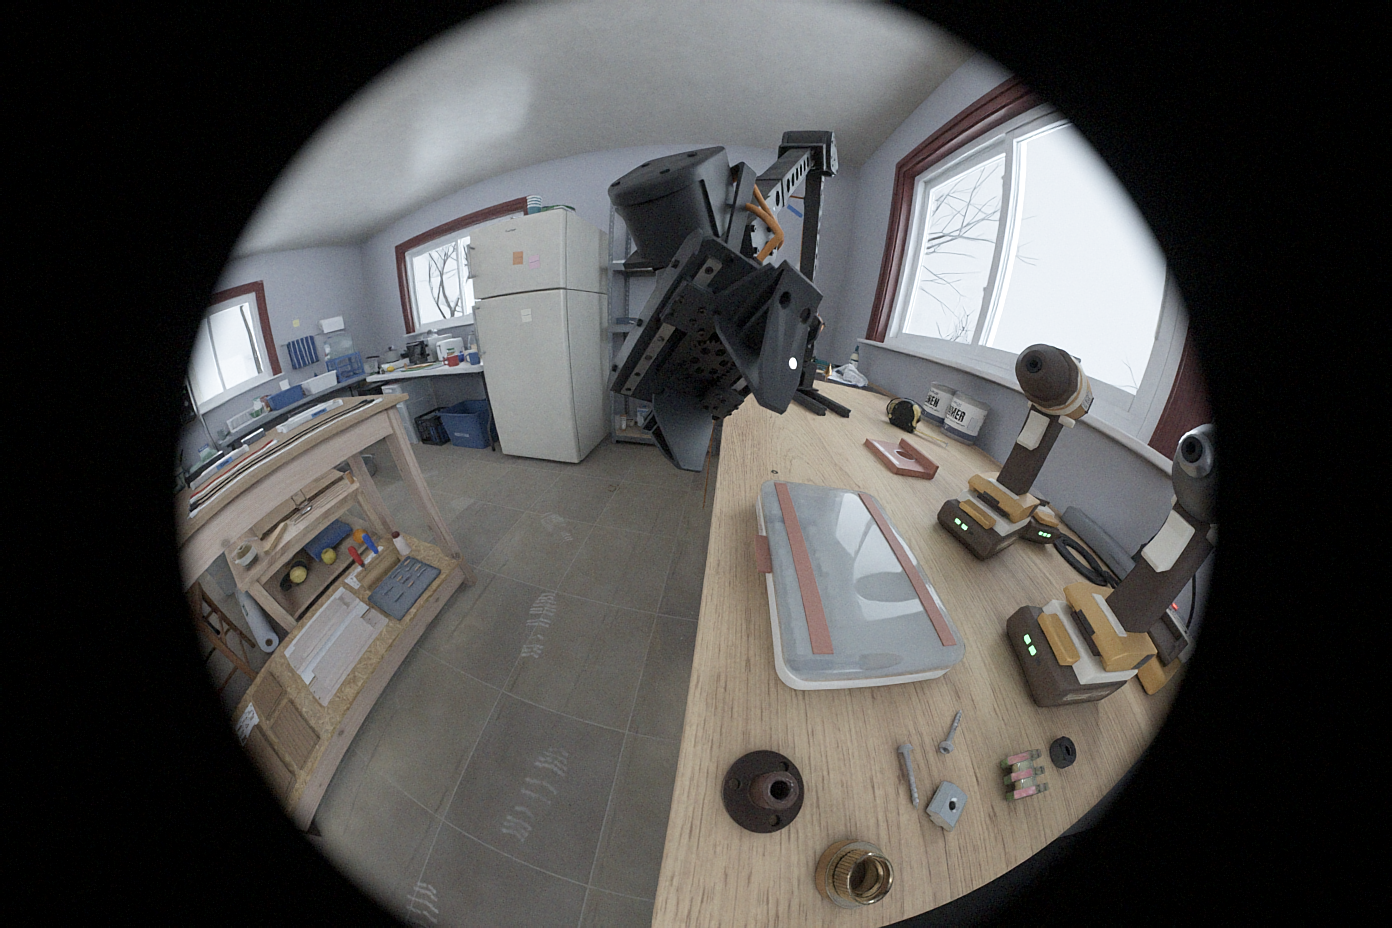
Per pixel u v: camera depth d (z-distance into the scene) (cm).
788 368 11.0
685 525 153.4
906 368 101.0
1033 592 18.0
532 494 163.4
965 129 32.9
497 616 94.0
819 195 36.8
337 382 167.7
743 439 41.4
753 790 8.1
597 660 87.4
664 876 5.7
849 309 160.2
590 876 33.2
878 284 117.2
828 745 10.5
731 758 10.2
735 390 18.5
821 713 12.0
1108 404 24.7
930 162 59.4
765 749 10.5
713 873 5.9
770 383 10.6
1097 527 23.4
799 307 10.4
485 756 52.9
